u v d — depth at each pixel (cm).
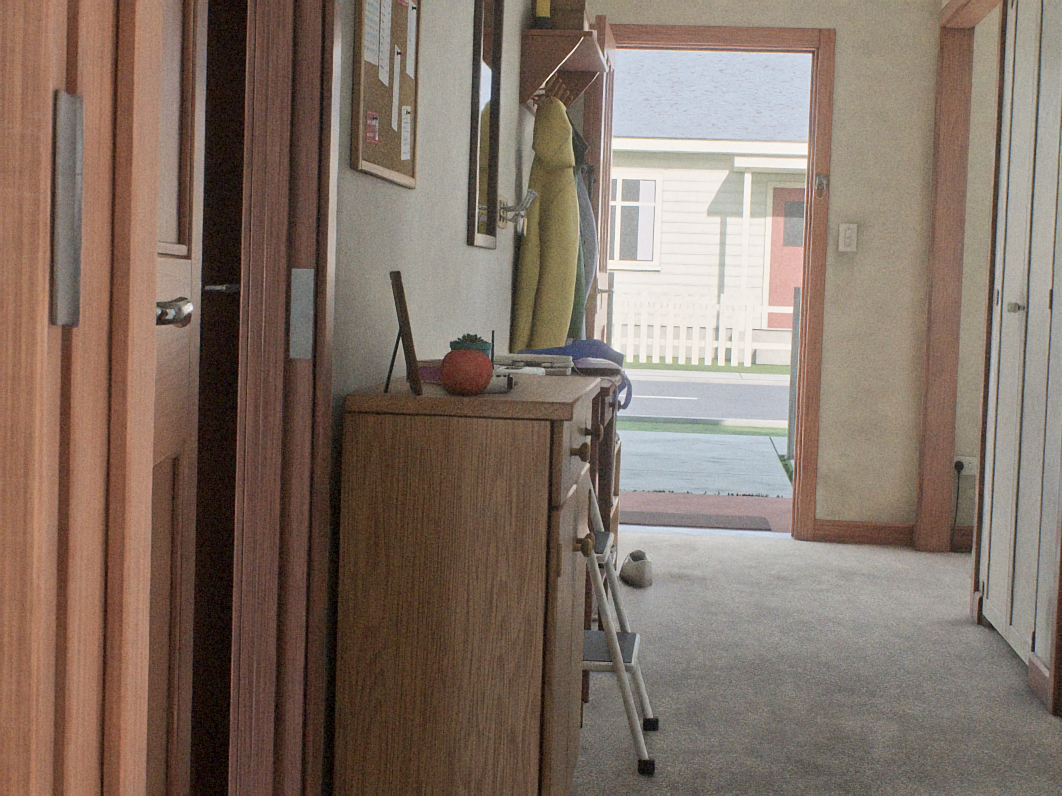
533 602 294.1
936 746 424.4
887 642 548.8
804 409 762.3
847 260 758.8
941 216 737.7
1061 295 476.7
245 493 282.0
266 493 280.5
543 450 292.5
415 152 362.0
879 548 750.1
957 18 707.2
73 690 77.8
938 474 743.6
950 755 416.6
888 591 642.7
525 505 293.3
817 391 761.4
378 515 295.5
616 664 391.4
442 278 417.6
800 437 764.7
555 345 578.1
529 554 293.7
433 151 395.9
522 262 574.4
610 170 754.4
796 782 389.3
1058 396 475.4
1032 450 511.4
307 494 281.1
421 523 295.0
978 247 753.7
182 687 185.9
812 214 757.6
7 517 71.0
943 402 741.8
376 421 294.7
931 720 450.2
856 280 758.9
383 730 297.5
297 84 277.6
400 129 345.7
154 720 172.3
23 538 71.1
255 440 281.3
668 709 452.3
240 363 281.7
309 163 278.1
